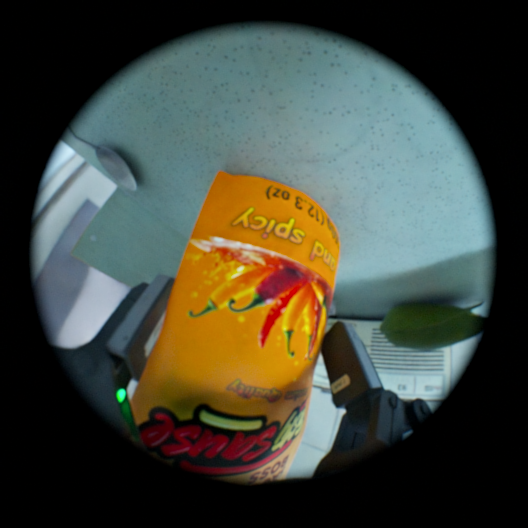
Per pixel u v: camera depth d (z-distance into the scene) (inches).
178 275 2.65
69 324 21.02
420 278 5.44
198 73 2.00
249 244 2.99
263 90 2.16
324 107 2.18
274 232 3.12
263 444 2.05
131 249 10.37
